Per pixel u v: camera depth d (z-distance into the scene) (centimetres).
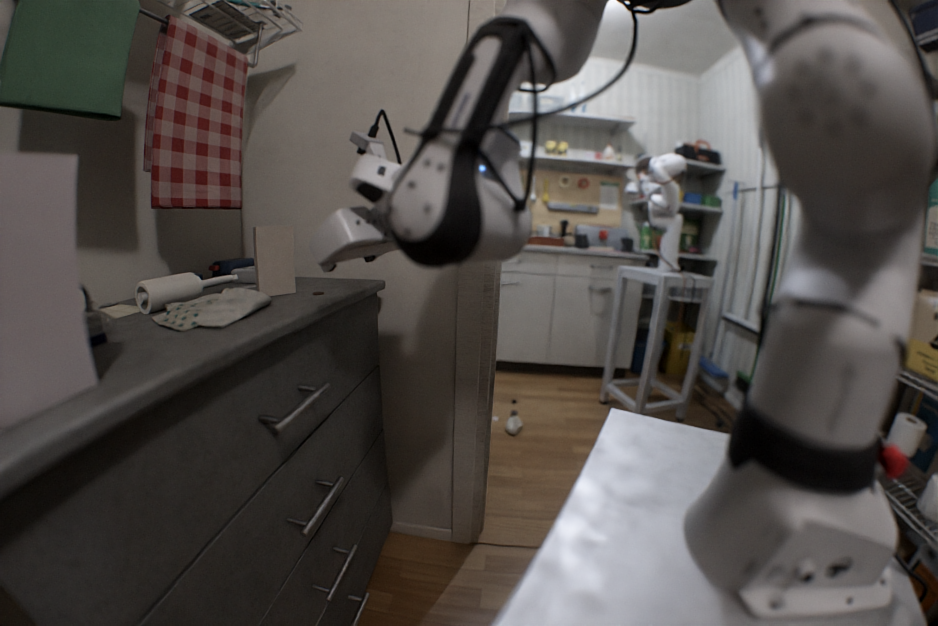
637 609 18.5
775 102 11.8
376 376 80.9
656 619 17.4
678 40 173.7
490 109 26.3
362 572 70.6
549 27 26.0
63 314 16.0
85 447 15.8
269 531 38.5
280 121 75.0
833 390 14.8
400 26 66.4
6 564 6.6
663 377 237.5
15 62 12.7
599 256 212.7
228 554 30.0
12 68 12.7
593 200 254.8
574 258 214.9
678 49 185.0
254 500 36.3
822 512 14.8
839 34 7.8
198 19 48.4
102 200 41.6
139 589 17.3
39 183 12.2
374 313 77.5
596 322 223.3
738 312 195.0
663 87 226.5
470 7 62.8
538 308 225.4
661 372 246.9
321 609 49.5
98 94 26.3
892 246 13.9
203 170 51.2
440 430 90.9
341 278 78.3
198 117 47.0
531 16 25.8
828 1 9.7
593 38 29.3
